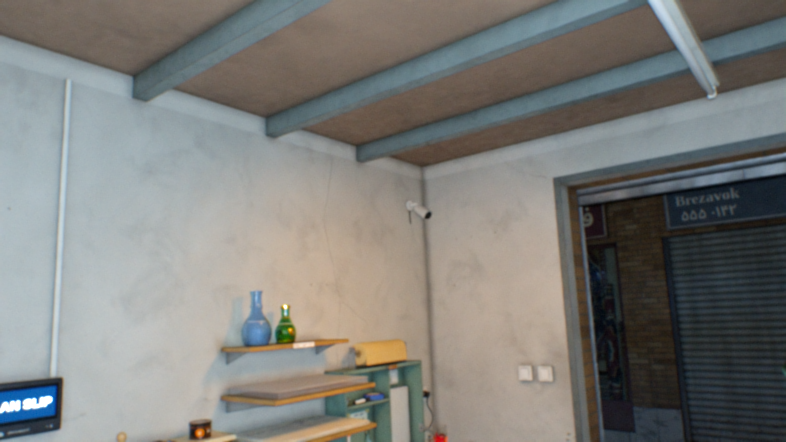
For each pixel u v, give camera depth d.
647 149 2.791
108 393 1.943
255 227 2.540
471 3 1.752
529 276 3.130
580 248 3.188
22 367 1.750
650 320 6.177
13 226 1.780
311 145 2.895
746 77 2.429
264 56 2.045
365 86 2.261
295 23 1.825
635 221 6.379
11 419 1.672
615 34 1.992
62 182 1.902
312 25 1.842
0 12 1.690
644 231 6.307
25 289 1.784
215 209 2.384
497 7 1.781
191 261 2.263
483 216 3.356
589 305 3.214
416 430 3.138
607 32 1.975
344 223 3.018
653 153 2.771
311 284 2.768
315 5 1.567
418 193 3.616
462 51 1.971
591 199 3.231
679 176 2.956
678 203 6.063
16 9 1.678
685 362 5.967
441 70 2.024
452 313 3.431
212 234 2.357
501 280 3.239
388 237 3.307
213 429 2.244
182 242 2.242
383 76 2.203
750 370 5.589
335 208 2.977
